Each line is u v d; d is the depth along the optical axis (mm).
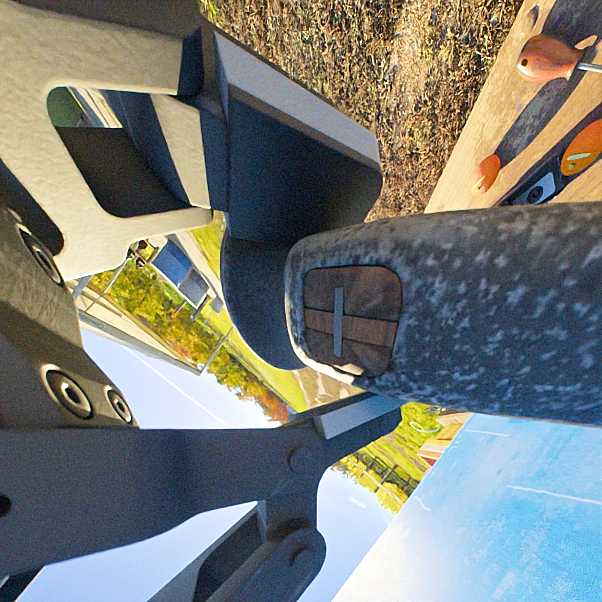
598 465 148
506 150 302
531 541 154
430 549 229
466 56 536
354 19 605
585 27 211
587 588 118
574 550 132
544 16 219
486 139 306
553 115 258
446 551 210
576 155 250
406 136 720
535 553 148
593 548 125
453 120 632
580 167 257
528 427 219
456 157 340
